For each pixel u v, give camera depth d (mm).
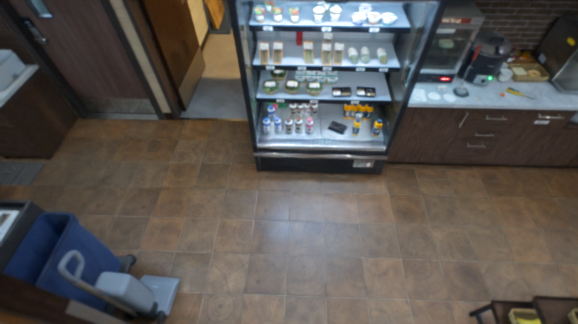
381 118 2835
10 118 2724
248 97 2253
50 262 1550
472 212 2769
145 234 2641
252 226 2686
